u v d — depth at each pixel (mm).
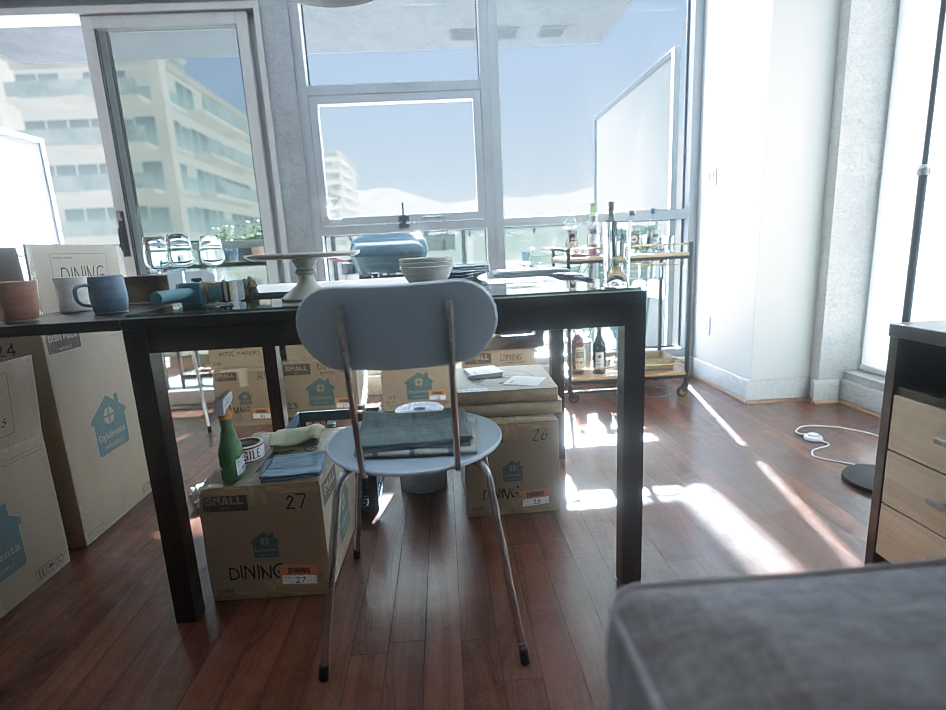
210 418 3018
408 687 1090
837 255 2603
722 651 506
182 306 1290
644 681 500
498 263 3247
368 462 1107
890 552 1309
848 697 442
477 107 3061
